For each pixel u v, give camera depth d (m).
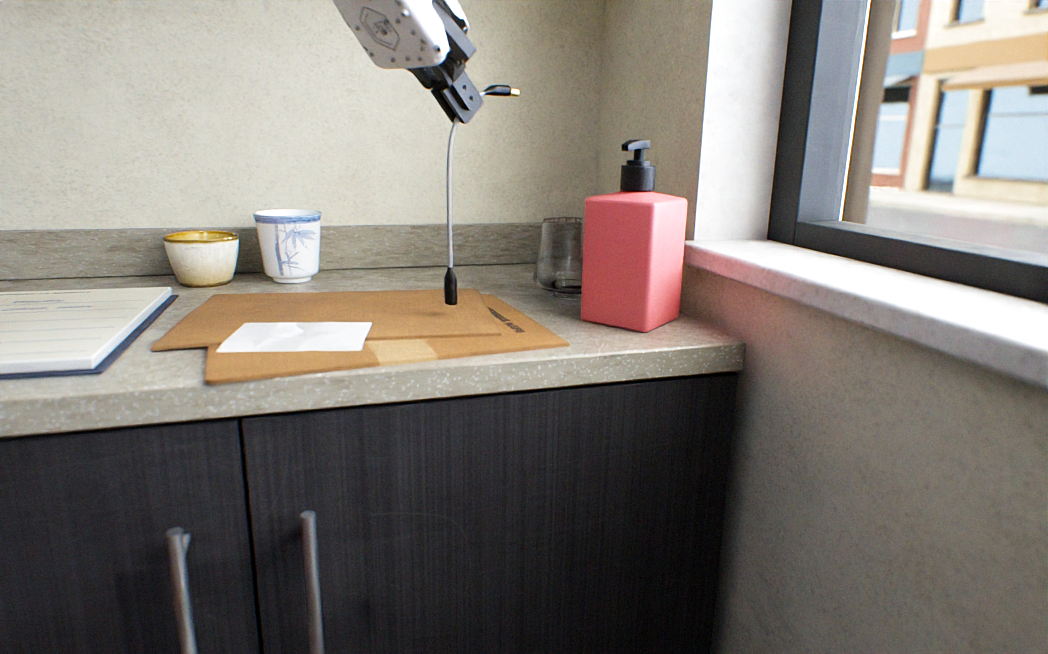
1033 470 0.418
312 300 0.746
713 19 0.723
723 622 0.767
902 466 0.514
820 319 0.590
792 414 0.632
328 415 0.550
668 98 0.820
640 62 0.884
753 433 0.692
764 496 0.680
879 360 0.529
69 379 0.511
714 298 0.748
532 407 0.604
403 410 0.568
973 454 0.456
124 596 0.536
